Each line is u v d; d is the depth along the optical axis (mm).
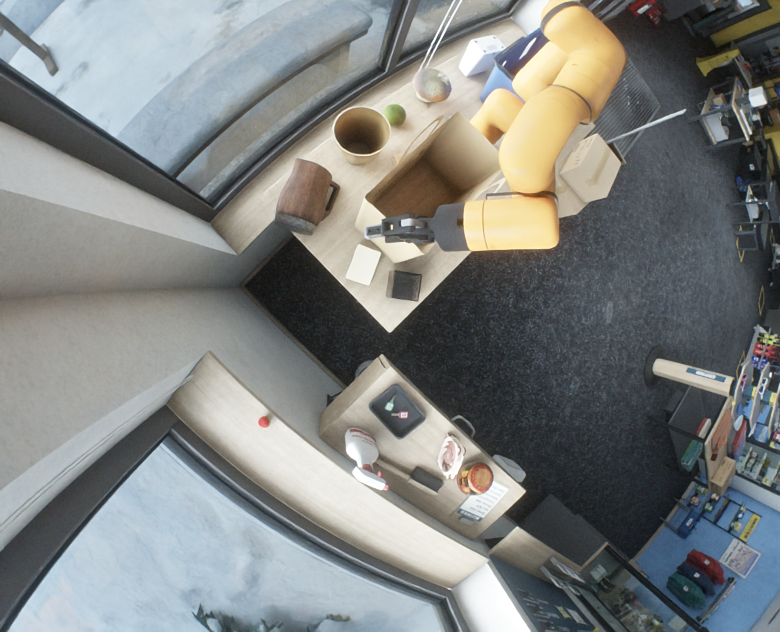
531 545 1129
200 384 710
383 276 897
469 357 1926
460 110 888
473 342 1921
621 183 2091
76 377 292
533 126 311
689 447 2401
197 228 870
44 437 186
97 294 451
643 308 2272
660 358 2381
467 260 1855
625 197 2112
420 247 735
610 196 2070
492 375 1977
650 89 2137
